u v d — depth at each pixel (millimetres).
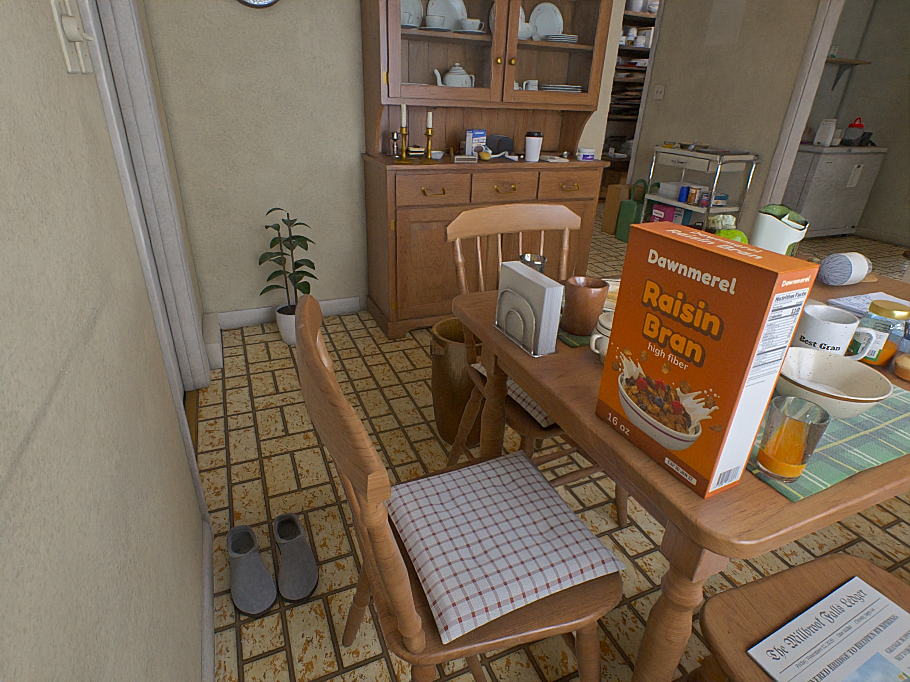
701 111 4114
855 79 4999
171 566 902
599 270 3798
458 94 2324
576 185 2655
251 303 2661
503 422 1205
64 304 565
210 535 1391
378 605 780
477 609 745
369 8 2187
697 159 3704
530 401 1253
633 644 1207
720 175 4041
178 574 952
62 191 621
